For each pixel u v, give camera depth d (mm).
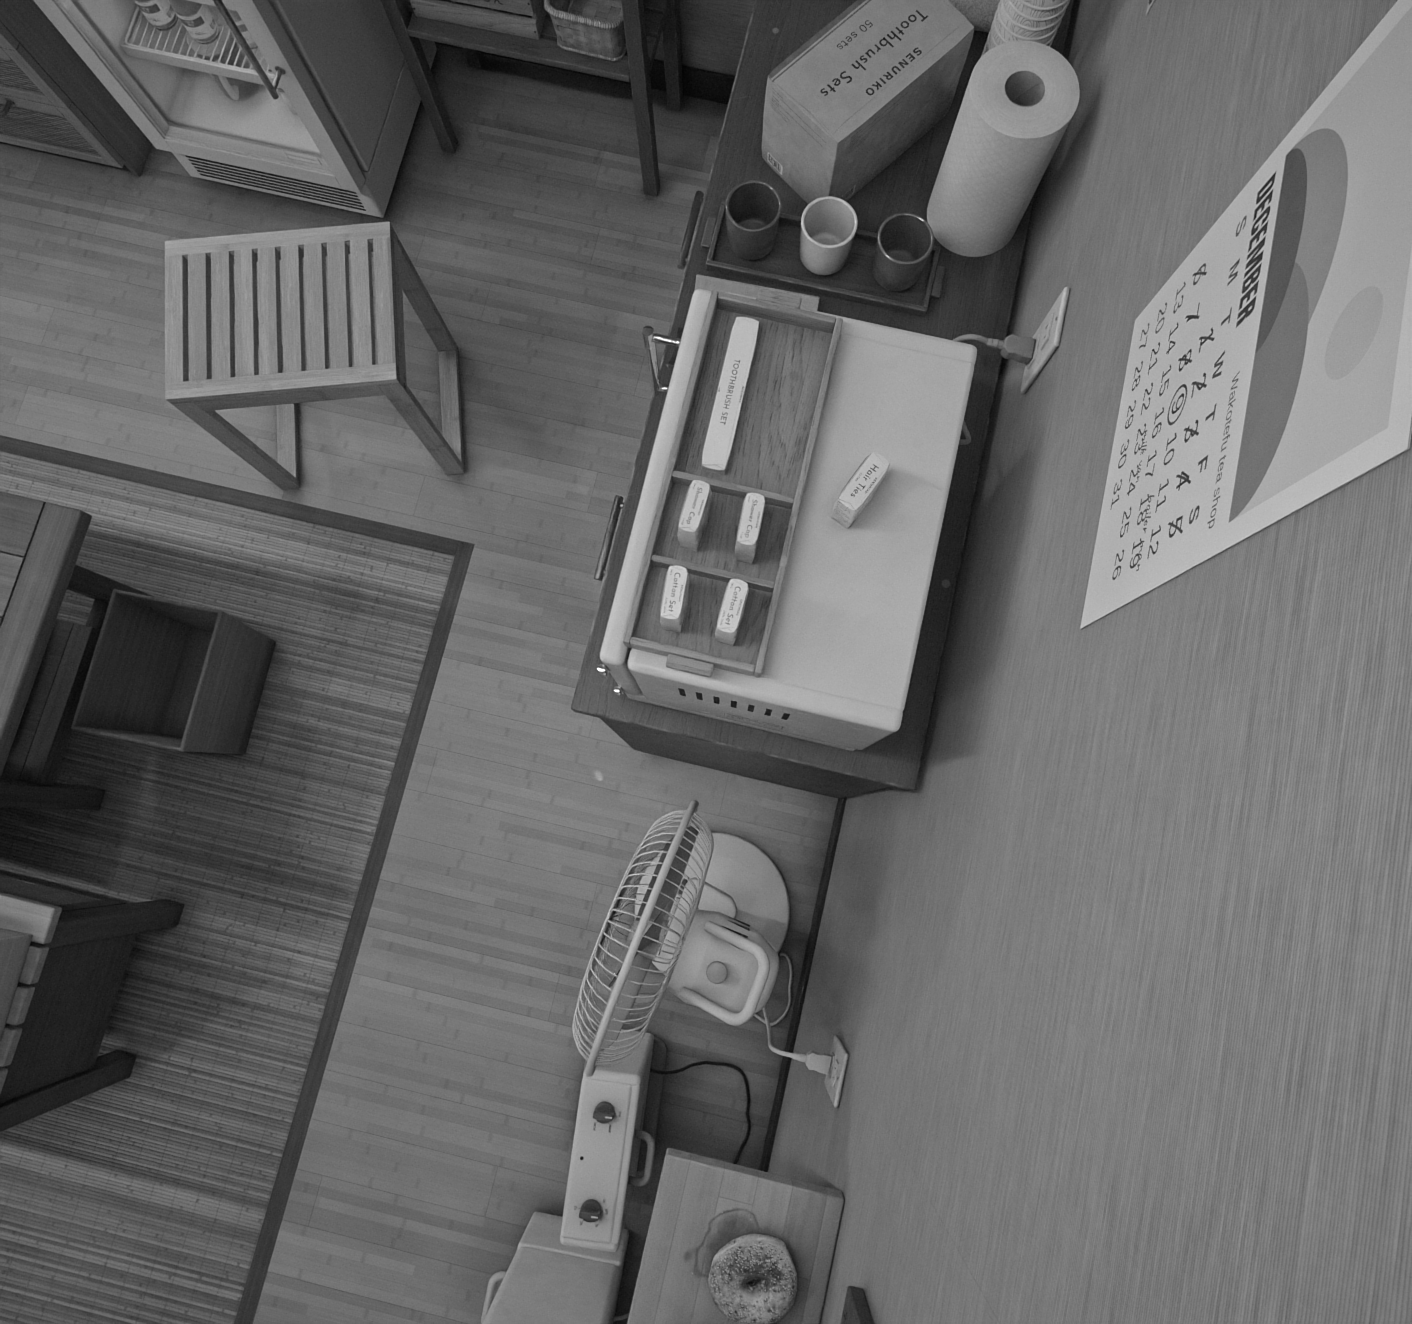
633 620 904
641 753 2051
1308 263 513
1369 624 392
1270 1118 383
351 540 2126
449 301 2217
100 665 1837
